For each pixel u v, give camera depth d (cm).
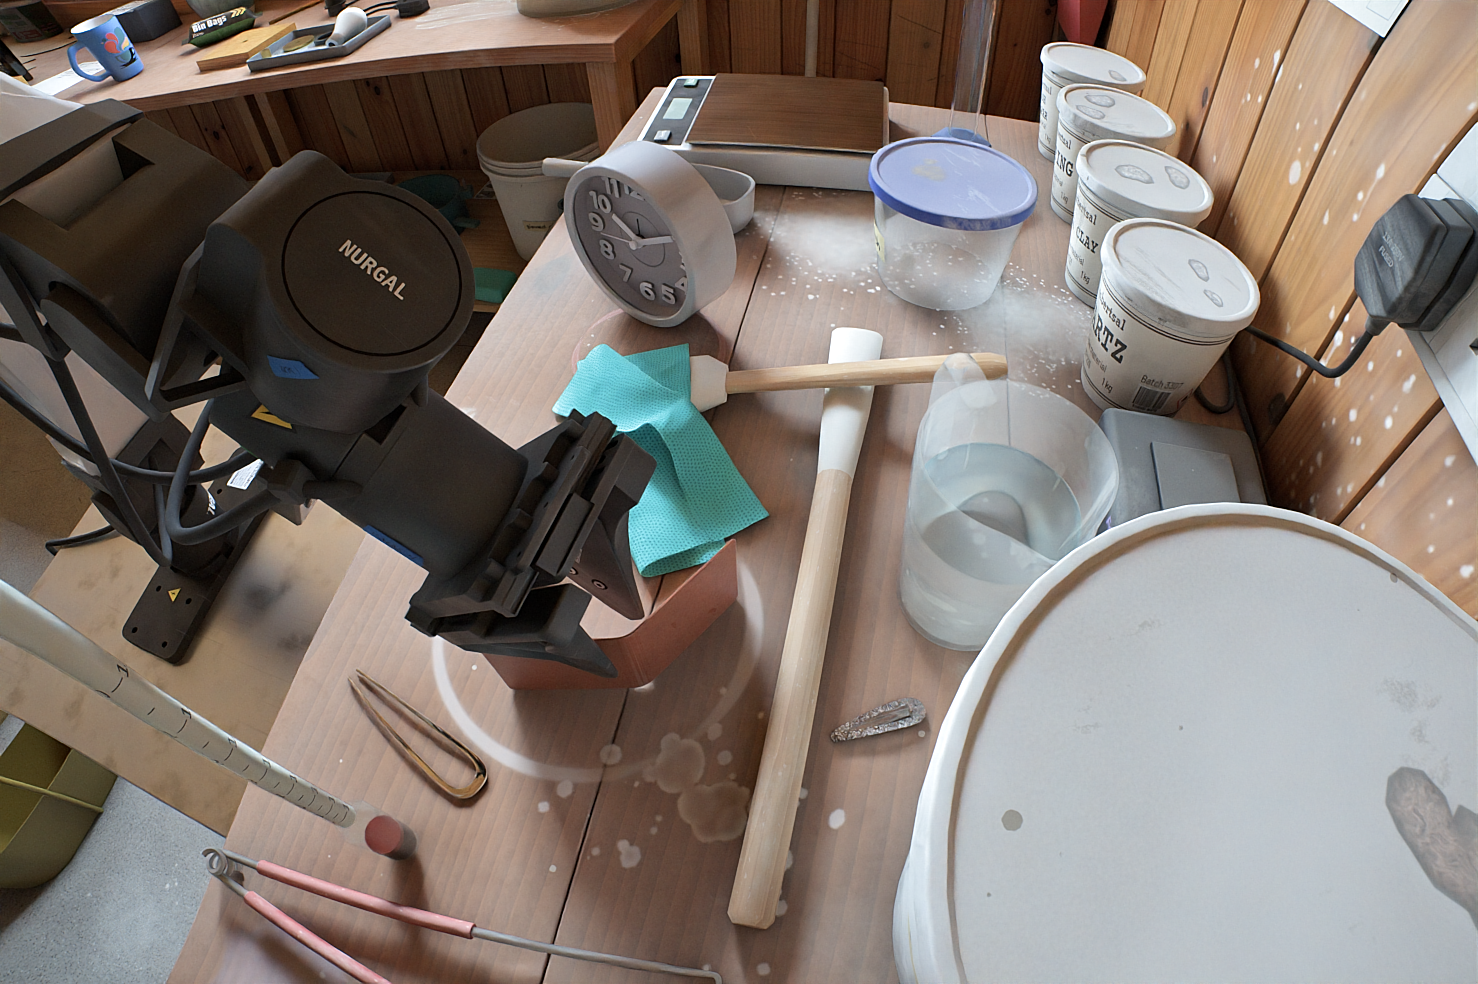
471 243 160.3
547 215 141.1
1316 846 15.0
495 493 25.2
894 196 49.6
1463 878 14.0
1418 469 29.1
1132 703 18.2
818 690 38.3
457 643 29.8
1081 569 20.7
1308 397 41.2
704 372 50.5
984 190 50.5
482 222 165.6
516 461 26.6
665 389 48.0
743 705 38.0
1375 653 18.1
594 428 26.5
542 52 95.6
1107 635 19.5
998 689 18.7
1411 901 13.8
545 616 23.7
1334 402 37.9
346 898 30.2
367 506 23.6
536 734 37.3
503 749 36.7
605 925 31.3
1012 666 19.1
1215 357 42.2
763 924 29.8
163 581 49.1
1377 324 27.9
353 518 24.3
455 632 27.9
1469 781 15.4
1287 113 43.1
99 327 18.0
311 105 173.2
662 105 72.4
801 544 43.9
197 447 28.0
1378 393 33.1
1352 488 35.1
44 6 148.6
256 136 173.2
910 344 54.0
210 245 15.9
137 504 39.8
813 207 65.6
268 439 21.8
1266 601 19.7
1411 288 24.2
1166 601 20.0
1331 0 36.8
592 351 52.1
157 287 18.9
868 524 44.6
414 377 18.5
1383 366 32.7
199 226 19.9
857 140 65.0
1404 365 30.8
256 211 15.5
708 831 34.1
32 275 17.9
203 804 39.6
